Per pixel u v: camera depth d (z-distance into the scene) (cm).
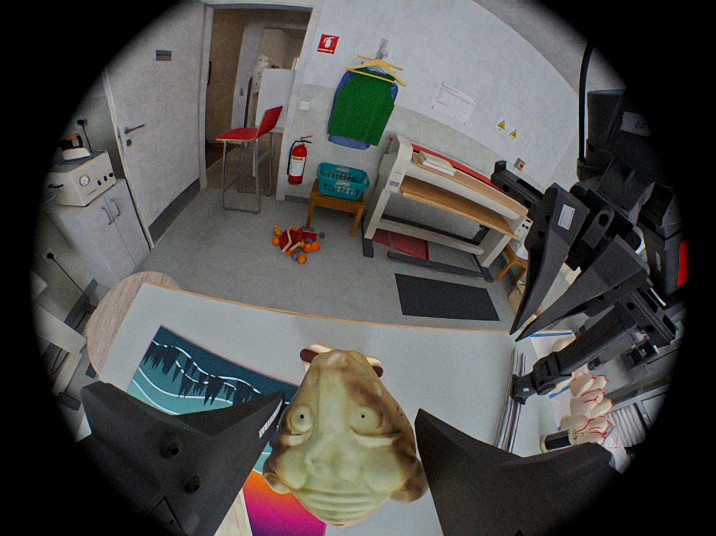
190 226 164.4
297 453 7.0
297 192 222.0
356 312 158.6
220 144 300.0
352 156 195.3
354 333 45.2
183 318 34.6
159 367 26.3
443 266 211.3
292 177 192.2
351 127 152.1
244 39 165.9
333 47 111.2
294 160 179.2
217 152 285.0
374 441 7.1
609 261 5.9
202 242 157.3
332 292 164.5
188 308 36.4
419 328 50.8
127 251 97.6
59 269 54.0
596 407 40.2
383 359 42.9
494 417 38.0
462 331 53.6
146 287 34.6
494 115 150.8
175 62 71.3
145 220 114.5
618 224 6.2
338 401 8.1
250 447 5.8
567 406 42.6
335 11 84.5
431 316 175.1
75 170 40.4
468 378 44.2
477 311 195.7
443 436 6.5
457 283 215.5
